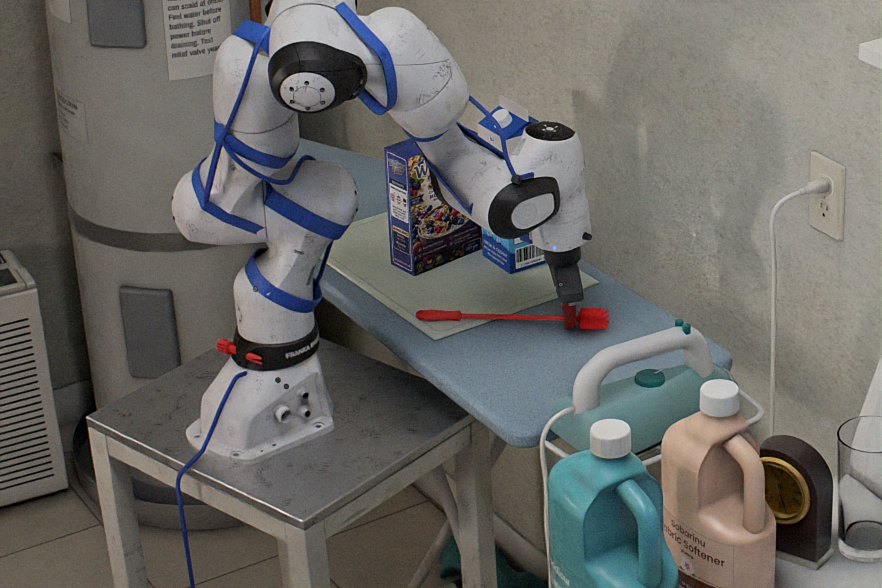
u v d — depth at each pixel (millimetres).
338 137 4039
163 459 2724
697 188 3072
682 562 2260
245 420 2715
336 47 2449
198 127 3667
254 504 2637
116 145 3655
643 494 2090
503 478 3817
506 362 2843
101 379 3923
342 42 2460
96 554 3807
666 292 3208
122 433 2765
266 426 2741
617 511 2115
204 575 3770
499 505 3860
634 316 2985
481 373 2811
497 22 3429
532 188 2728
